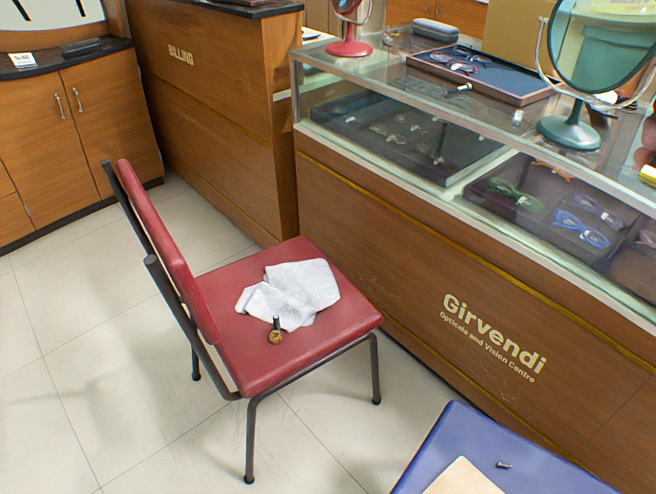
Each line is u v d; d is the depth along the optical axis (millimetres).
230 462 1186
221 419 1286
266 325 1011
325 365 1435
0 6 1596
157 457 1183
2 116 1514
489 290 1000
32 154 1661
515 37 1054
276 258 1189
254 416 953
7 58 1584
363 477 1160
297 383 1383
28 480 1108
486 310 1038
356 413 1307
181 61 1605
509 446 790
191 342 733
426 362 1345
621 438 865
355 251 1367
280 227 1597
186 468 1165
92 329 1531
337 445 1231
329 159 1249
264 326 1009
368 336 1054
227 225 2007
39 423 1229
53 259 1813
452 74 961
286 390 1364
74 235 1941
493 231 914
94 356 1441
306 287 1101
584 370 880
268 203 1582
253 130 1416
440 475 730
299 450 1218
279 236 1641
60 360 1417
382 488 1137
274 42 1176
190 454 1198
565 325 874
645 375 759
